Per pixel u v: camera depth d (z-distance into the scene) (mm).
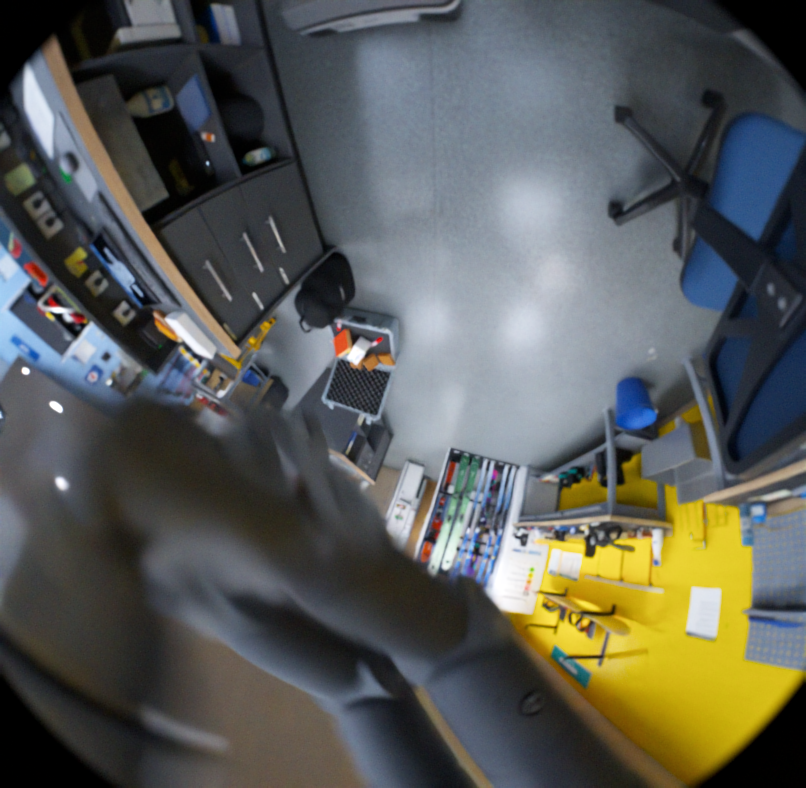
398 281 1297
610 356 1122
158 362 829
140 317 758
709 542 553
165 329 707
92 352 2163
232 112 424
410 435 3487
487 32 244
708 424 621
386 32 295
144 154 243
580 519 1312
